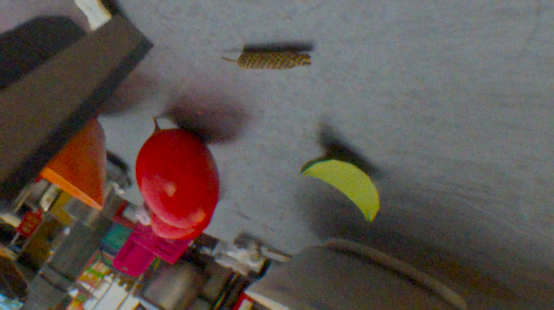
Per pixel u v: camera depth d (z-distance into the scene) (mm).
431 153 93
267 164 187
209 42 135
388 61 78
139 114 253
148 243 2391
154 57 173
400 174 110
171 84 185
